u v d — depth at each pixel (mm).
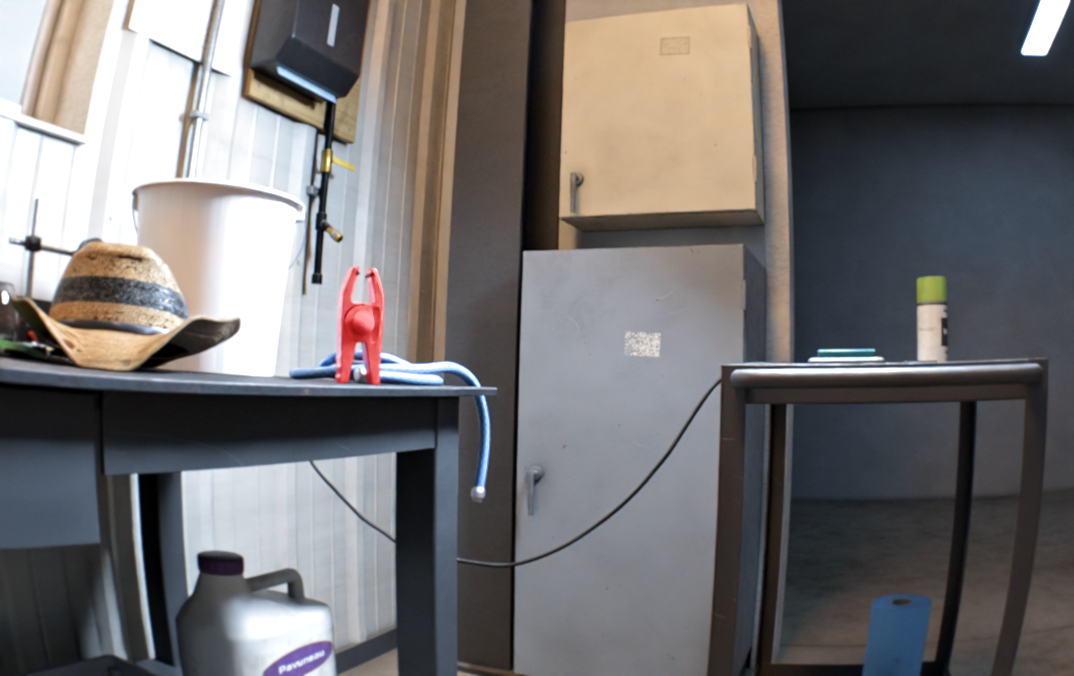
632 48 2242
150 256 735
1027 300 5002
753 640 2080
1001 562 3005
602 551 1827
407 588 1070
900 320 5319
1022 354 4966
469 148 2281
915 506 4818
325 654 991
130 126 1374
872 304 5404
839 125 5651
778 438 1666
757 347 2034
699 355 1818
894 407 5249
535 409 1935
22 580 1033
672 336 1845
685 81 2173
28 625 1015
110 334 666
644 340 1866
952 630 1458
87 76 1282
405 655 1057
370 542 2164
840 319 5470
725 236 2298
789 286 2201
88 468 528
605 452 1860
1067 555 2875
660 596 1764
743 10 2143
